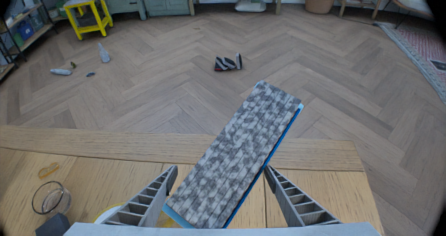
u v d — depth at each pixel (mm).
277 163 366
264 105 186
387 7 2736
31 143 424
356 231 69
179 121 1468
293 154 377
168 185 149
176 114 1516
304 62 1876
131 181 357
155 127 1442
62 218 295
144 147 404
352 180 335
